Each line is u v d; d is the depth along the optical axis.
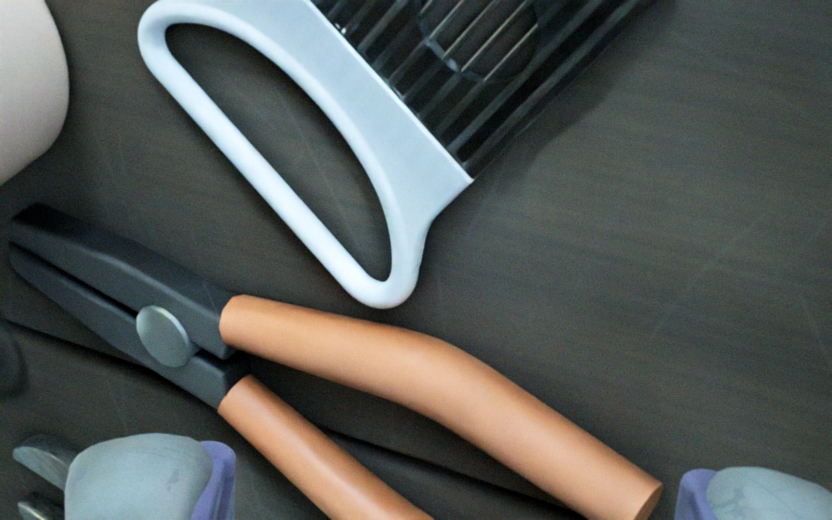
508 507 0.396
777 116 0.303
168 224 0.418
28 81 0.399
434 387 0.369
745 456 0.345
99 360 0.466
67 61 0.411
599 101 0.325
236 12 0.363
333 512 0.410
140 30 0.382
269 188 0.382
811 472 0.337
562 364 0.363
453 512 0.407
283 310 0.396
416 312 0.382
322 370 0.388
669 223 0.329
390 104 0.351
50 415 0.491
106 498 0.144
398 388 0.374
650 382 0.351
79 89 0.414
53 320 0.467
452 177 0.350
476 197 0.355
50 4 0.405
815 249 0.312
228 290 0.412
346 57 0.351
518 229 0.353
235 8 0.363
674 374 0.346
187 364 0.420
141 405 0.462
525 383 0.373
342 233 0.384
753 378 0.335
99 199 0.430
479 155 0.344
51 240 0.430
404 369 0.372
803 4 0.289
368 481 0.409
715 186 0.318
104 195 0.428
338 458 0.411
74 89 0.415
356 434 0.414
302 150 0.379
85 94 0.413
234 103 0.384
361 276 0.381
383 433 0.408
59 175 0.435
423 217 0.360
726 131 0.311
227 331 0.403
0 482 0.526
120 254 0.420
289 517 0.447
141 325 0.421
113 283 0.422
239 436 0.442
